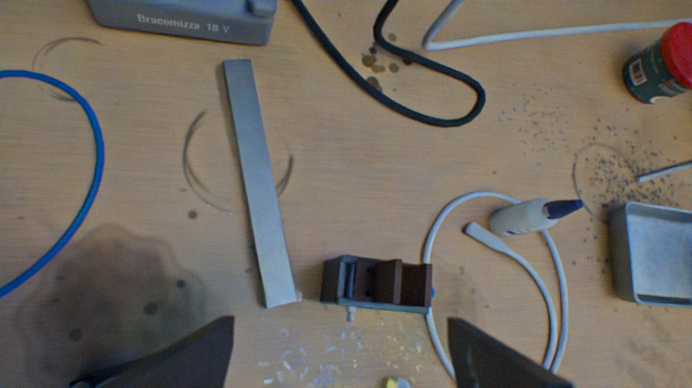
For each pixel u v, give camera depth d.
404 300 0.315
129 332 0.331
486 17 0.507
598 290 0.465
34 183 0.335
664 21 0.587
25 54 0.354
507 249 0.431
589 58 0.541
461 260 0.426
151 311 0.337
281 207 0.386
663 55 0.491
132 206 0.351
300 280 0.377
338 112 0.424
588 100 0.524
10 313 0.312
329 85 0.428
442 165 0.444
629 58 0.551
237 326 0.354
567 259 0.462
